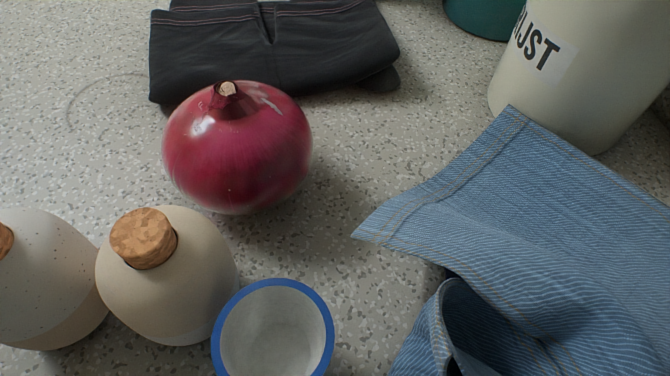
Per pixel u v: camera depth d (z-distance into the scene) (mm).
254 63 313
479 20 359
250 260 234
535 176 266
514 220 251
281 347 181
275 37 335
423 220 198
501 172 272
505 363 190
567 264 175
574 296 165
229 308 160
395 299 224
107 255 158
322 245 242
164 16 338
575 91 246
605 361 160
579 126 263
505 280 169
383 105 314
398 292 226
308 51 325
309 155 228
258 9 366
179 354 203
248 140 204
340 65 306
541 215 254
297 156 218
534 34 249
